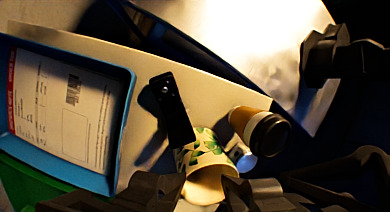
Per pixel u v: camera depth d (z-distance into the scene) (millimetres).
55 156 191
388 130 1138
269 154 139
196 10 249
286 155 1556
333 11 1038
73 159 195
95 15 452
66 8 292
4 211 150
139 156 224
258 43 285
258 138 131
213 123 233
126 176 228
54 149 185
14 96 149
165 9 239
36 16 205
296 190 69
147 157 226
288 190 1814
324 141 1723
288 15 282
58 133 181
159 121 216
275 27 283
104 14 511
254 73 298
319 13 297
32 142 173
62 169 180
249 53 286
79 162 199
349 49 205
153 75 200
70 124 183
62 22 301
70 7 306
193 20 253
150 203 53
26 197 195
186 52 770
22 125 162
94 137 195
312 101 356
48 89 164
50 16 248
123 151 217
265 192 55
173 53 855
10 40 131
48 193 204
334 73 251
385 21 644
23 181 186
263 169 1522
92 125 190
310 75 322
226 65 309
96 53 177
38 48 150
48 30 151
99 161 205
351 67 211
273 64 302
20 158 142
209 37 265
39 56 150
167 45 837
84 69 173
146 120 212
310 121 373
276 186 56
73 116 182
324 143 1737
